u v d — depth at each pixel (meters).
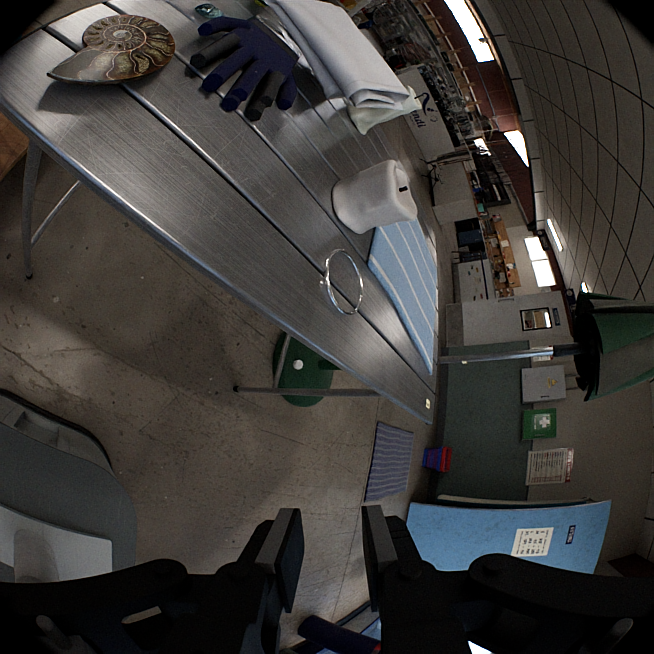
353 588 1.393
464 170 4.788
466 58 6.873
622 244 2.162
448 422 3.255
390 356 0.358
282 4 0.145
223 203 0.159
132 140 0.100
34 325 0.391
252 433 0.975
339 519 1.363
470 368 3.422
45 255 0.414
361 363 0.290
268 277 0.190
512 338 3.478
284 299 0.202
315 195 0.250
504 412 2.883
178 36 0.101
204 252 0.147
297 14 0.154
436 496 2.845
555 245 5.976
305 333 0.218
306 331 0.220
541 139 4.052
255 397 1.013
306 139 0.245
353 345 0.279
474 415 3.099
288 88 0.202
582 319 0.680
